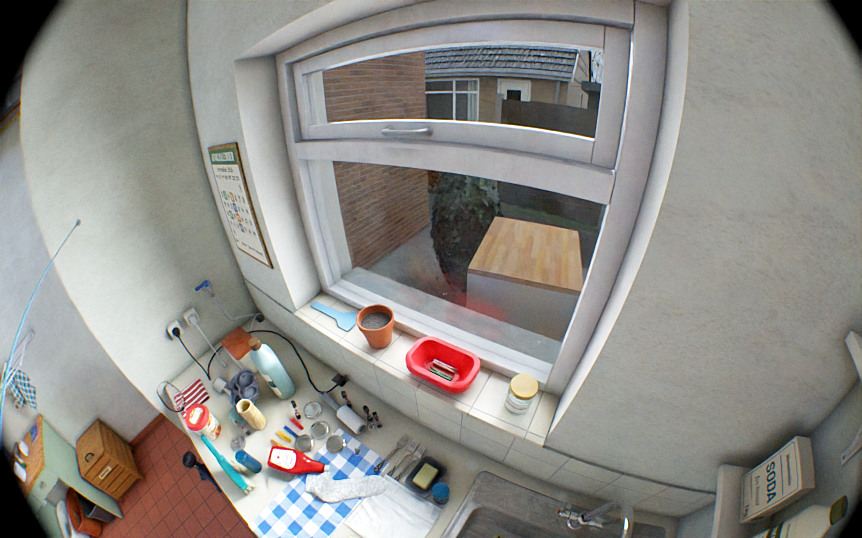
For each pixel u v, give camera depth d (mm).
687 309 282
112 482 679
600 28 274
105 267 559
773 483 167
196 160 817
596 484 576
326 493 643
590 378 424
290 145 711
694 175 213
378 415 901
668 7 184
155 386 809
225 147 665
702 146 193
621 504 384
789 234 159
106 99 361
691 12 122
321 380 1007
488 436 692
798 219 144
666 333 314
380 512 626
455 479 721
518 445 643
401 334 867
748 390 258
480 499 664
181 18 456
